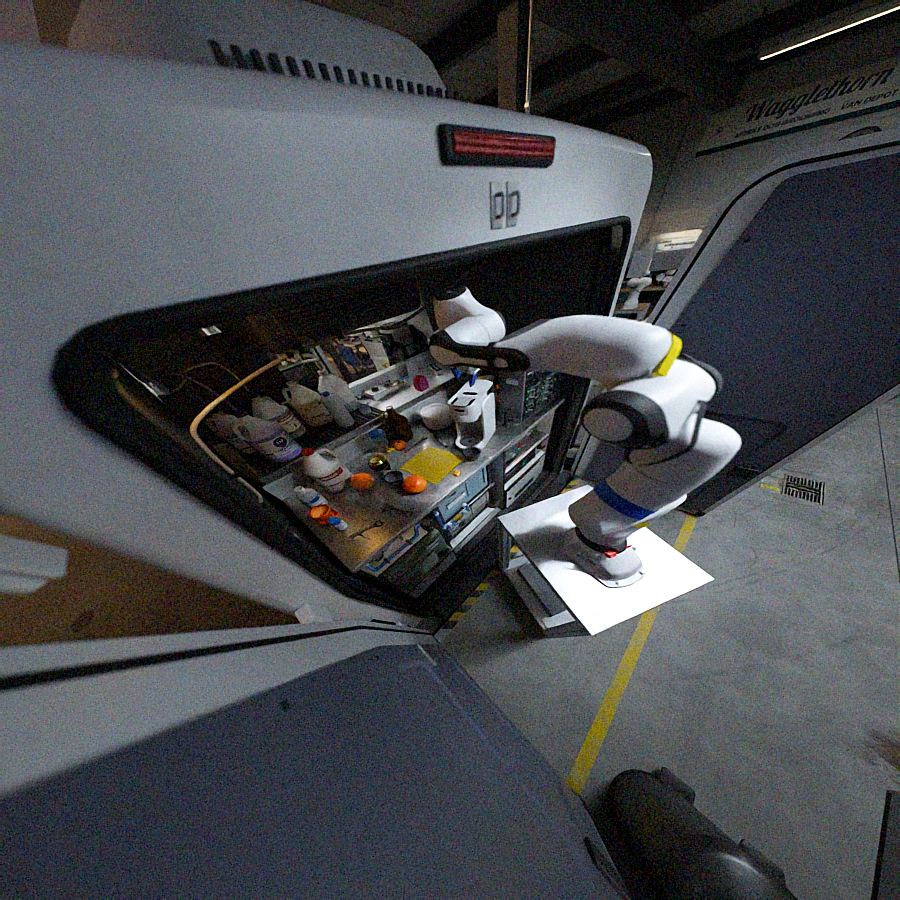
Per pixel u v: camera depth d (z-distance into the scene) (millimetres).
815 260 746
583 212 625
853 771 906
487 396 1124
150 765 172
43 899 113
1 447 225
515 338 444
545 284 1105
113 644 225
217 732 218
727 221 784
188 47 355
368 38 457
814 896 757
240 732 232
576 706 1121
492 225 459
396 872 235
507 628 1378
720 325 957
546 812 596
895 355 795
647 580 713
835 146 621
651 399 329
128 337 234
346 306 838
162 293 244
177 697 229
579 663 1228
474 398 1066
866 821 833
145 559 351
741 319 916
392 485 1156
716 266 863
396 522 994
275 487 1129
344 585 705
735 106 2559
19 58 162
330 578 638
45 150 178
